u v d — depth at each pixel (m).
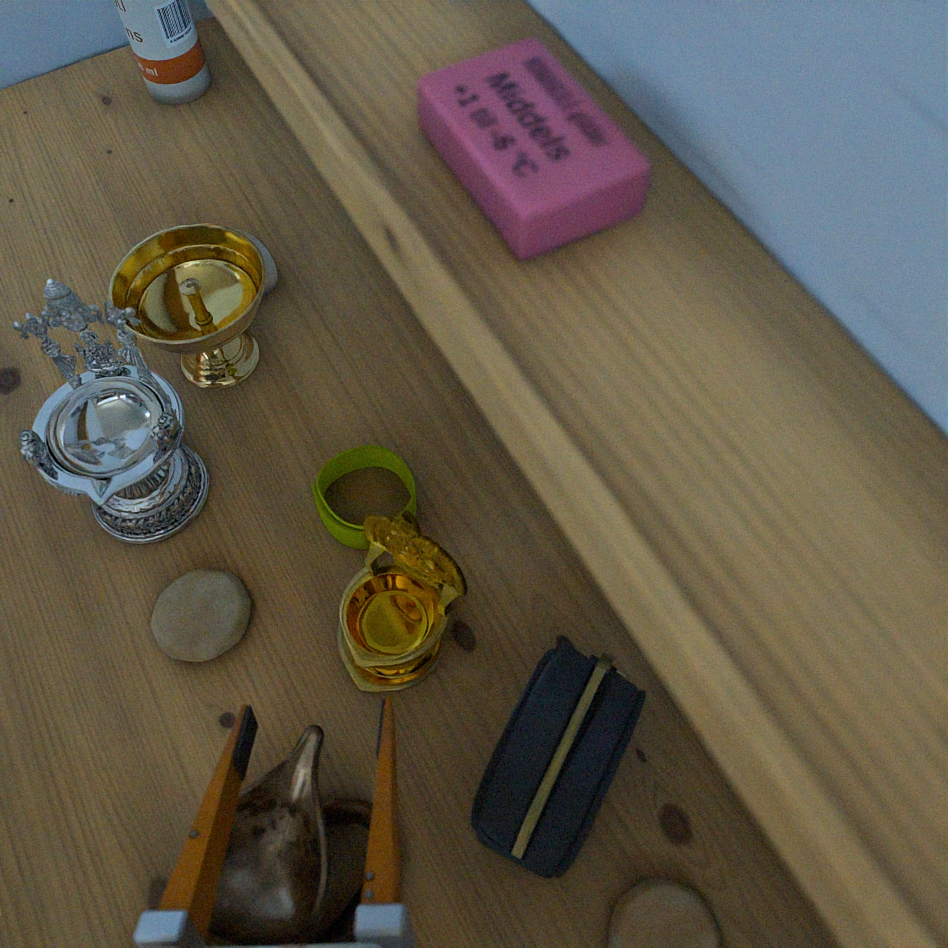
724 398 0.243
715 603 0.214
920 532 0.222
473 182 0.270
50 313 0.473
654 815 0.480
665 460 0.233
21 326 0.479
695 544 0.222
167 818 0.482
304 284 0.665
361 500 0.576
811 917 0.455
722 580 0.217
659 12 0.267
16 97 0.775
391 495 0.578
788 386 0.244
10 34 0.816
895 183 0.216
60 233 0.694
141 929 0.333
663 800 0.484
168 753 0.499
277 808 0.460
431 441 0.597
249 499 0.577
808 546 0.221
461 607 0.540
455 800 0.485
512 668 0.521
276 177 0.721
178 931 0.331
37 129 0.754
